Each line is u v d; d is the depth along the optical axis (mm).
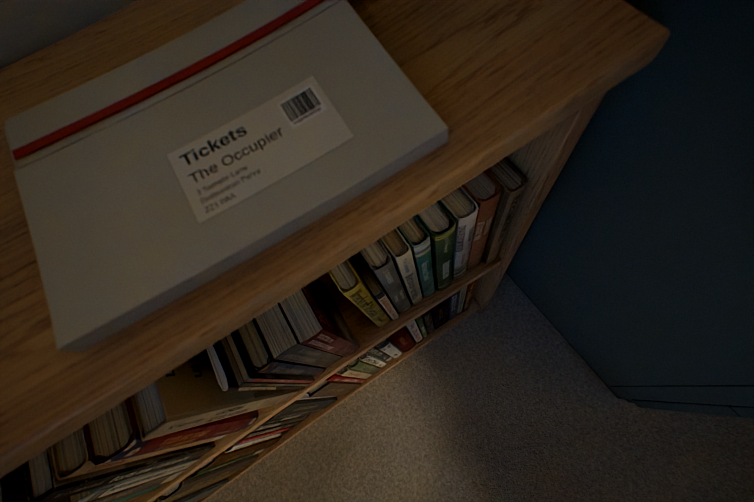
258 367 412
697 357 573
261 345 420
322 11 274
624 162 465
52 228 244
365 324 609
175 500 761
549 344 978
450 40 263
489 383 968
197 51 280
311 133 238
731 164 366
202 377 434
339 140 233
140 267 224
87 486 403
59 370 225
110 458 366
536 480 888
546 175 364
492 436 929
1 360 233
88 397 216
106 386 217
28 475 376
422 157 235
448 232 390
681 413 891
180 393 396
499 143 229
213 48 278
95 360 223
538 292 935
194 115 259
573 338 922
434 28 269
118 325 222
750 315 451
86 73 310
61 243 238
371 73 247
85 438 378
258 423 586
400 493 922
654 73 377
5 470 224
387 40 273
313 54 261
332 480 956
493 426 935
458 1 273
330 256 224
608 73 233
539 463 897
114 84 280
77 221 243
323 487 954
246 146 243
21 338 236
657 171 434
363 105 239
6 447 214
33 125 277
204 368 445
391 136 227
